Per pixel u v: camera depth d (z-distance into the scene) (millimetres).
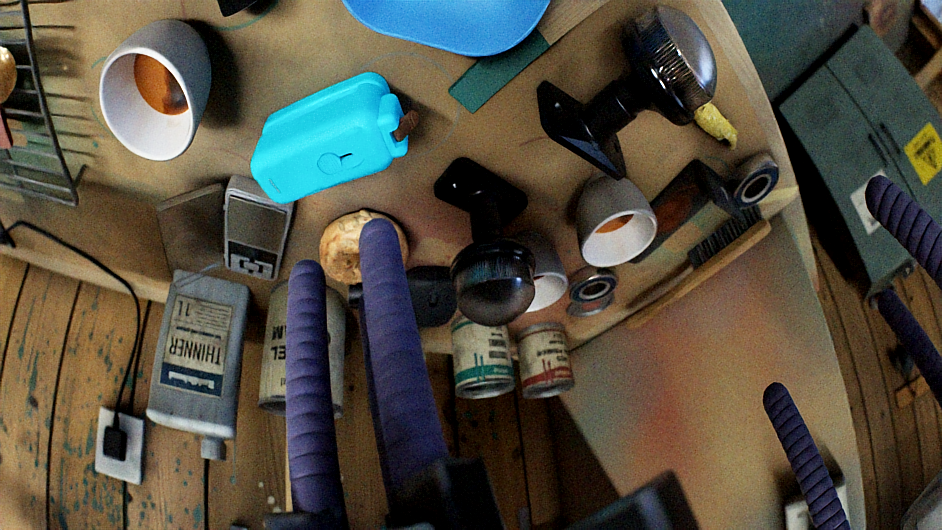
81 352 263
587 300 475
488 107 231
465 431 610
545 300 371
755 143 267
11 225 141
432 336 556
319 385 103
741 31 908
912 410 636
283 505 389
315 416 95
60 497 159
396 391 91
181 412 263
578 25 183
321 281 132
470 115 235
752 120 243
